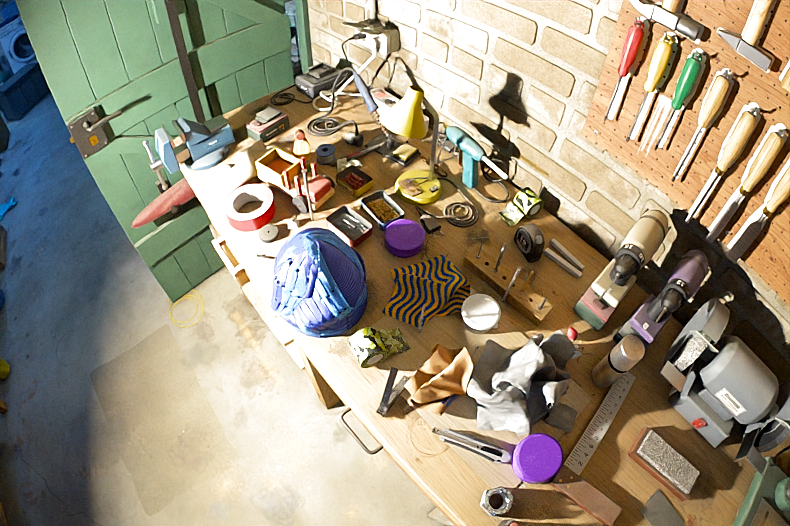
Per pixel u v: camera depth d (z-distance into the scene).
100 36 0.904
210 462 1.365
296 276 0.691
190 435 1.426
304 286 0.692
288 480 1.350
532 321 0.778
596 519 0.532
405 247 0.854
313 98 1.261
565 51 0.708
